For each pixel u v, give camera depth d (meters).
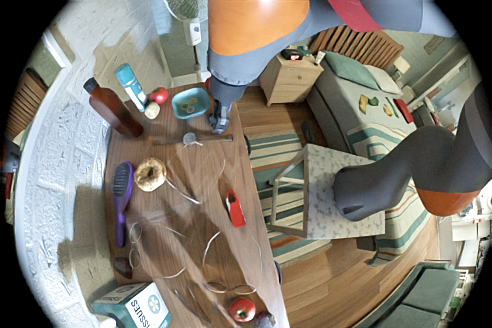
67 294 0.079
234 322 0.248
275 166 1.270
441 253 1.264
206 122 0.394
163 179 0.318
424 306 0.439
